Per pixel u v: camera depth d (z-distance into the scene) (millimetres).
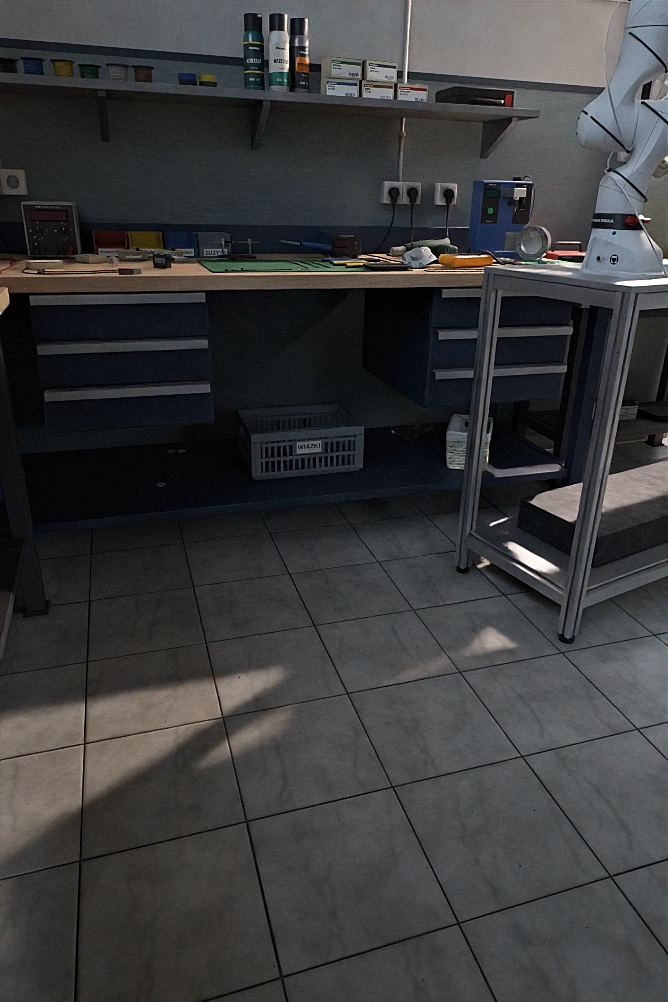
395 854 1260
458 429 2649
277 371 2797
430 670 1755
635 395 3392
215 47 2302
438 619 1969
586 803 1377
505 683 1715
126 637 1855
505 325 2220
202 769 1436
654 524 2042
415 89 2365
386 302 2466
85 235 2369
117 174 2358
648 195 2994
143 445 2671
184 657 1781
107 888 1186
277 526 2499
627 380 3342
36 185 2300
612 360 1580
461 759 1478
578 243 2807
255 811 1341
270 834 1294
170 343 1882
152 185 2403
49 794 1367
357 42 2424
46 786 1385
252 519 2548
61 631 1873
